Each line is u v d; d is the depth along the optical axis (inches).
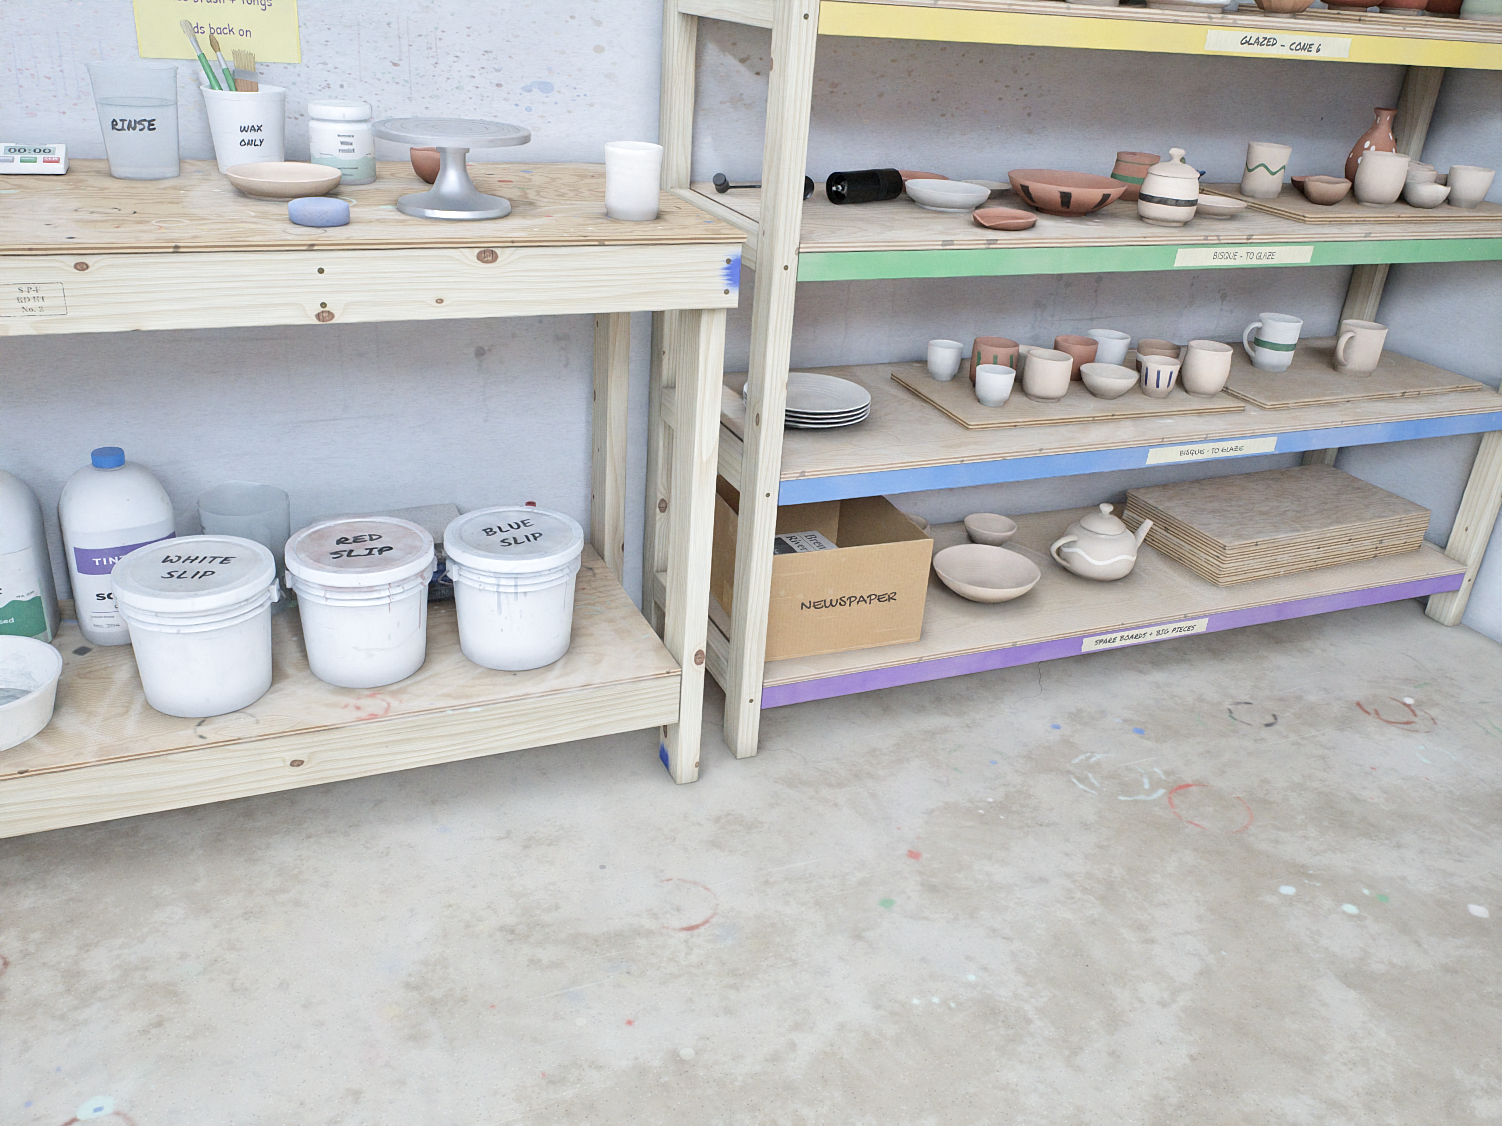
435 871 73.30
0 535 71.88
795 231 71.15
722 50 85.29
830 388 88.64
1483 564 109.91
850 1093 60.91
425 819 77.54
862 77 90.00
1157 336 110.57
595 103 83.44
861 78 90.00
